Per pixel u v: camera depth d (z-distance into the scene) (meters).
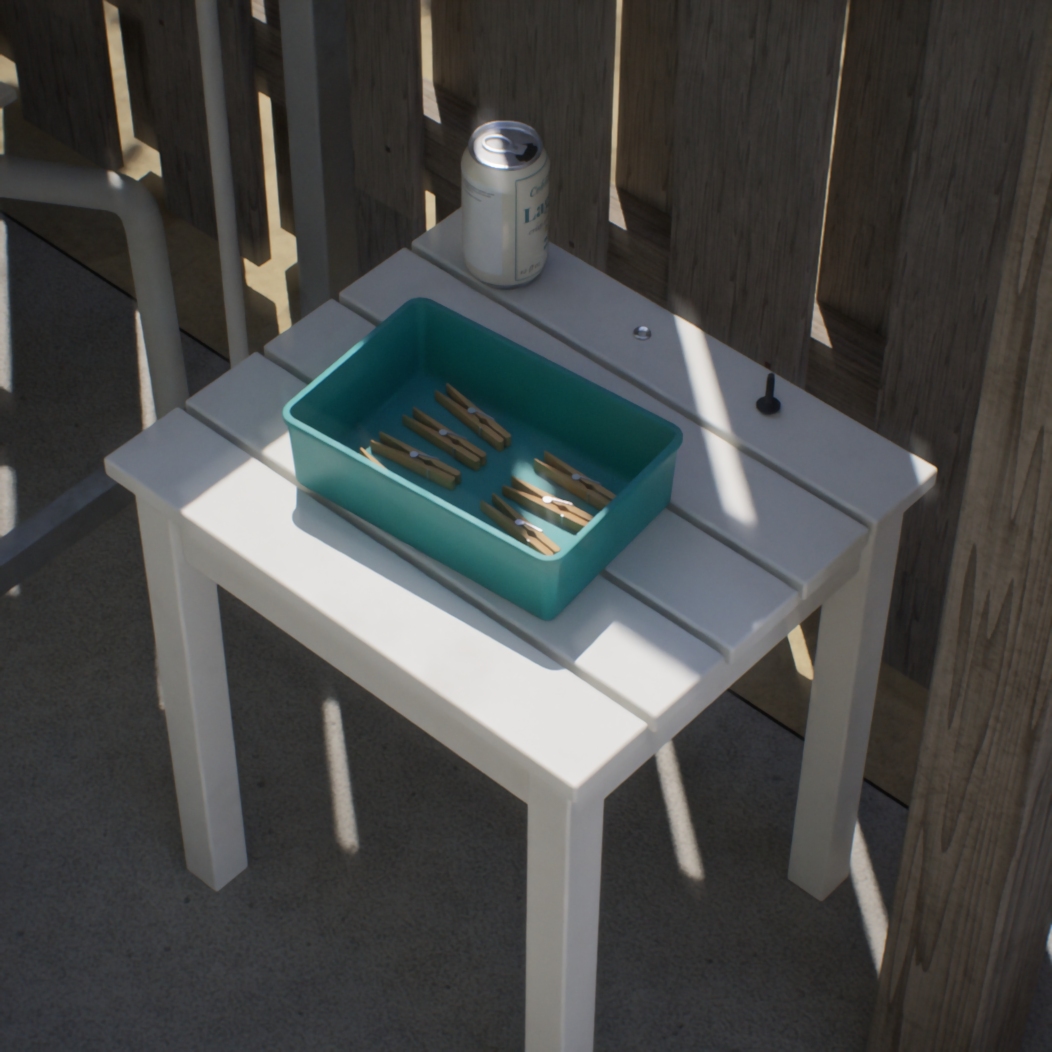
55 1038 2.266
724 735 2.484
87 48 2.839
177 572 2.071
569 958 1.993
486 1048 2.261
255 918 2.347
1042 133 1.533
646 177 2.432
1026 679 1.812
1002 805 1.908
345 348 2.097
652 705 1.861
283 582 1.936
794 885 2.372
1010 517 1.733
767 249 2.282
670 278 2.391
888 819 2.421
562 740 1.840
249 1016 2.281
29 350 2.822
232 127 2.735
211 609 2.131
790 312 2.306
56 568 2.618
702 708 1.967
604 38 2.280
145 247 2.552
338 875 2.378
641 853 2.395
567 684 1.873
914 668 2.465
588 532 1.874
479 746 1.914
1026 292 1.611
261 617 2.578
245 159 2.751
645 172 2.429
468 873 2.380
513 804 2.430
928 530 2.342
